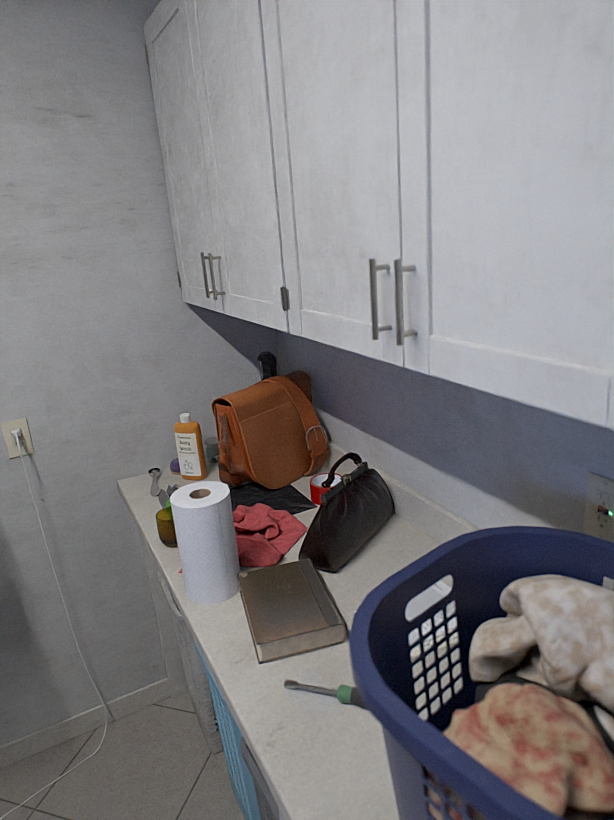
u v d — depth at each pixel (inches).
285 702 37.69
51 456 69.76
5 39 57.80
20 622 73.01
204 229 59.41
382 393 58.72
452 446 50.51
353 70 31.67
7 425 66.46
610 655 24.99
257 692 38.68
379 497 56.70
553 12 20.65
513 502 45.25
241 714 37.05
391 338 33.41
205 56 49.57
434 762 21.18
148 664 83.06
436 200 28.04
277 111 39.74
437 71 26.20
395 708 23.05
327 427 71.54
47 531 71.75
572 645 26.11
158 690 84.36
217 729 78.78
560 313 23.09
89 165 63.97
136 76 63.95
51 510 71.35
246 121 45.09
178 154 61.73
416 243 29.63
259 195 45.85
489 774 20.06
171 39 56.13
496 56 23.20
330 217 37.05
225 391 78.12
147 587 79.97
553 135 21.69
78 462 71.42
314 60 34.86
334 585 49.22
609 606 26.11
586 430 37.79
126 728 80.79
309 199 38.95
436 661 33.43
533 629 26.88
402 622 31.16
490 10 22.99
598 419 22.27
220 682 40.01
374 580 49.43
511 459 44.44
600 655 25.46
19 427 67.08
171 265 70.73
